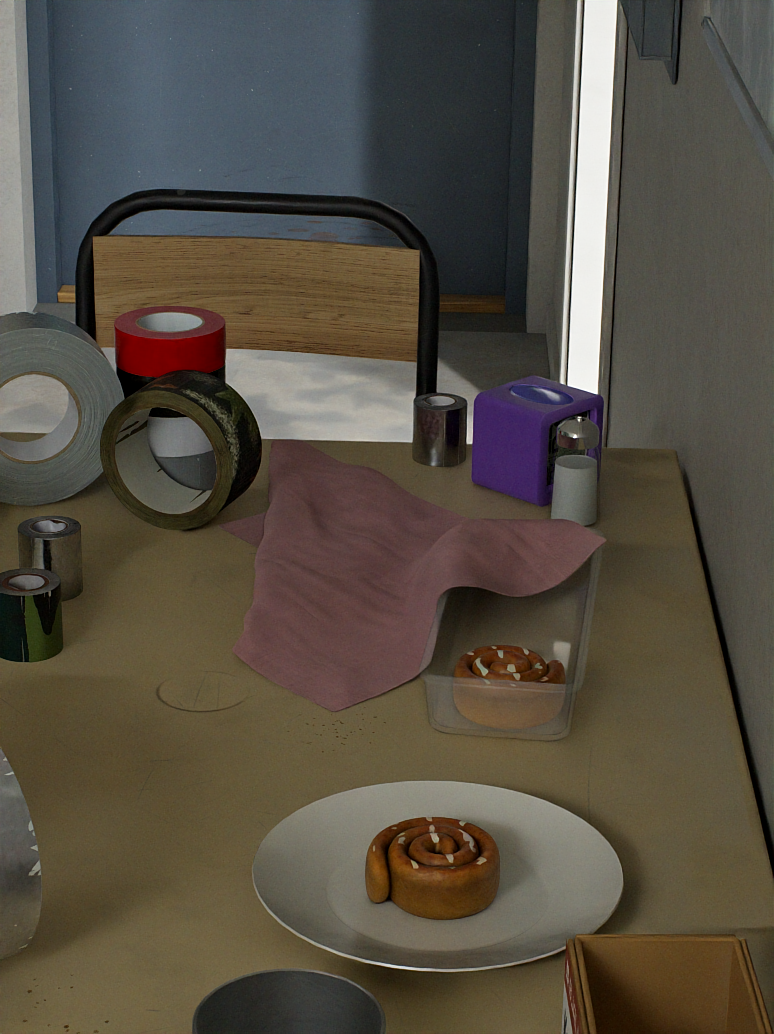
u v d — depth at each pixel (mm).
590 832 1399
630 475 1998
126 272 2493
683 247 2114
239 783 1488
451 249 4962
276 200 2453
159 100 4866
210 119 4877
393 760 1520
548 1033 1241
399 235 2451
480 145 4878
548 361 4656
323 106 4859
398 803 1437
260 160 4905
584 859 1379
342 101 4854
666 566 1819
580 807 1467
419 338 2476
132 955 1304
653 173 2454
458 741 1546
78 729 1553
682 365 2095
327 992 1202
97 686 1612
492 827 1421
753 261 1619
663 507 1932
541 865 1386
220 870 1390
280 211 2456
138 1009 1256
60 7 4802
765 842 1434
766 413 1532
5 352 1862
